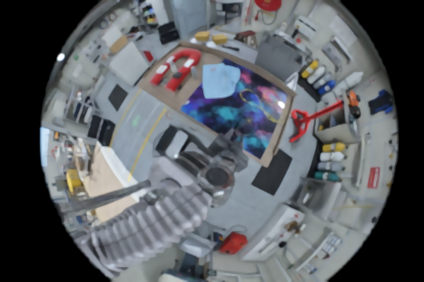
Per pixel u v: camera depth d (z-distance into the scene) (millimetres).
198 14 1215
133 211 187
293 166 1375
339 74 847
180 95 571
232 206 1263
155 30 1809
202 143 1405
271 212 1241
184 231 102
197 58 584
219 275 459
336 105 612
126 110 1463
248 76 606
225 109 560
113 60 741
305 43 979
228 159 245
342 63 599
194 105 559
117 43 590
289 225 909
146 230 74
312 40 801
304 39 916
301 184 1321
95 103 1499
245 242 986
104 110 1461
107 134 1212
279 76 613
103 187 1149
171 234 84
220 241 941
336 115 1000
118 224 59
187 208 125
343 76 781
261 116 559
